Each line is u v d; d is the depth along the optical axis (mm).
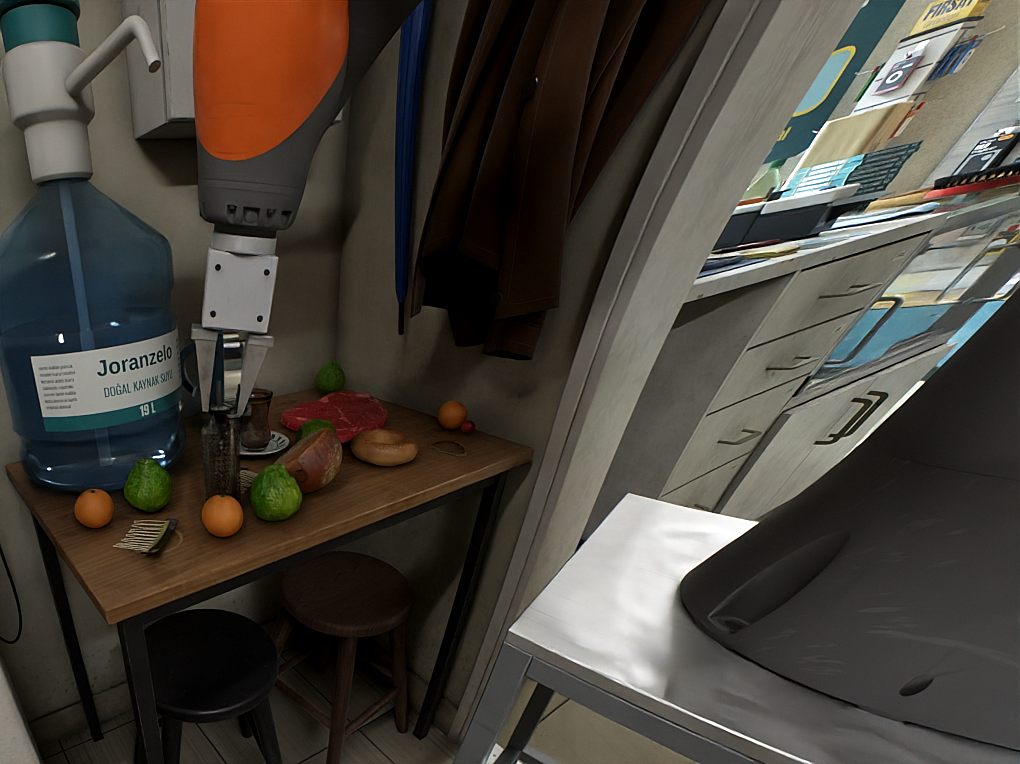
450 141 587
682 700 369
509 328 676
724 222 628
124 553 620
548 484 792
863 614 347
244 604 1403
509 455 764
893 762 320
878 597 342
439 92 737
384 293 960
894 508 338
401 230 818
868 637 345
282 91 367
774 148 3167
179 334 952
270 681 837
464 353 857
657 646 417
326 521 640
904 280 2836
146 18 625
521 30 537
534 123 530
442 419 849
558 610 470
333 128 877
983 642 318
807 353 1138
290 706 1342
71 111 540
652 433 1134
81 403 654
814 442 1507
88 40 664
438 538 1058
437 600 1115
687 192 562
